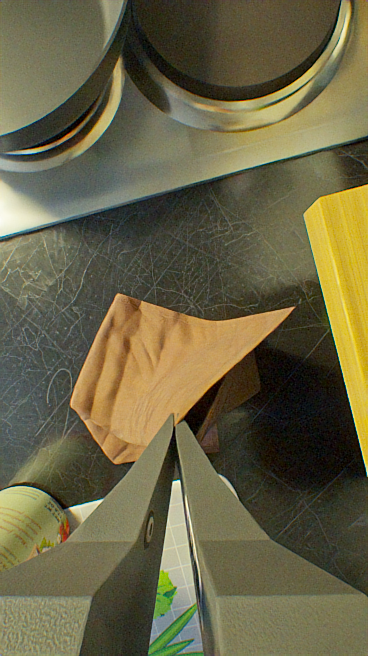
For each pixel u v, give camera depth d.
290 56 0.212
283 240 0.237
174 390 0.139
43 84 0.215
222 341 0.182
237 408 0.241
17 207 0.239
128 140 0.236
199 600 0.061
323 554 0.242
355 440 0.239
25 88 0.216
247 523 0.060
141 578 0.061
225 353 0.150
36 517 0.215
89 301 0.243
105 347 0.234
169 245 0.239
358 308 0.090
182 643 0.245
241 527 0.059
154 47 0.215
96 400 0.227
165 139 0.235
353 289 0.090
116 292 0.242
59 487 0.247
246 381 0.214
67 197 0.236
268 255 0.237
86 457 0.246
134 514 0.063
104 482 0.246
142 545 0.061
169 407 0.130
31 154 0.232
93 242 0.241
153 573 0.073
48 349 0.244
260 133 0.233
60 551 0.052
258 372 0.240
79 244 0.242
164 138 0.235
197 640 0.244
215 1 0.214
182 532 0.242
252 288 0.238
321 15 0.211
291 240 0.236
